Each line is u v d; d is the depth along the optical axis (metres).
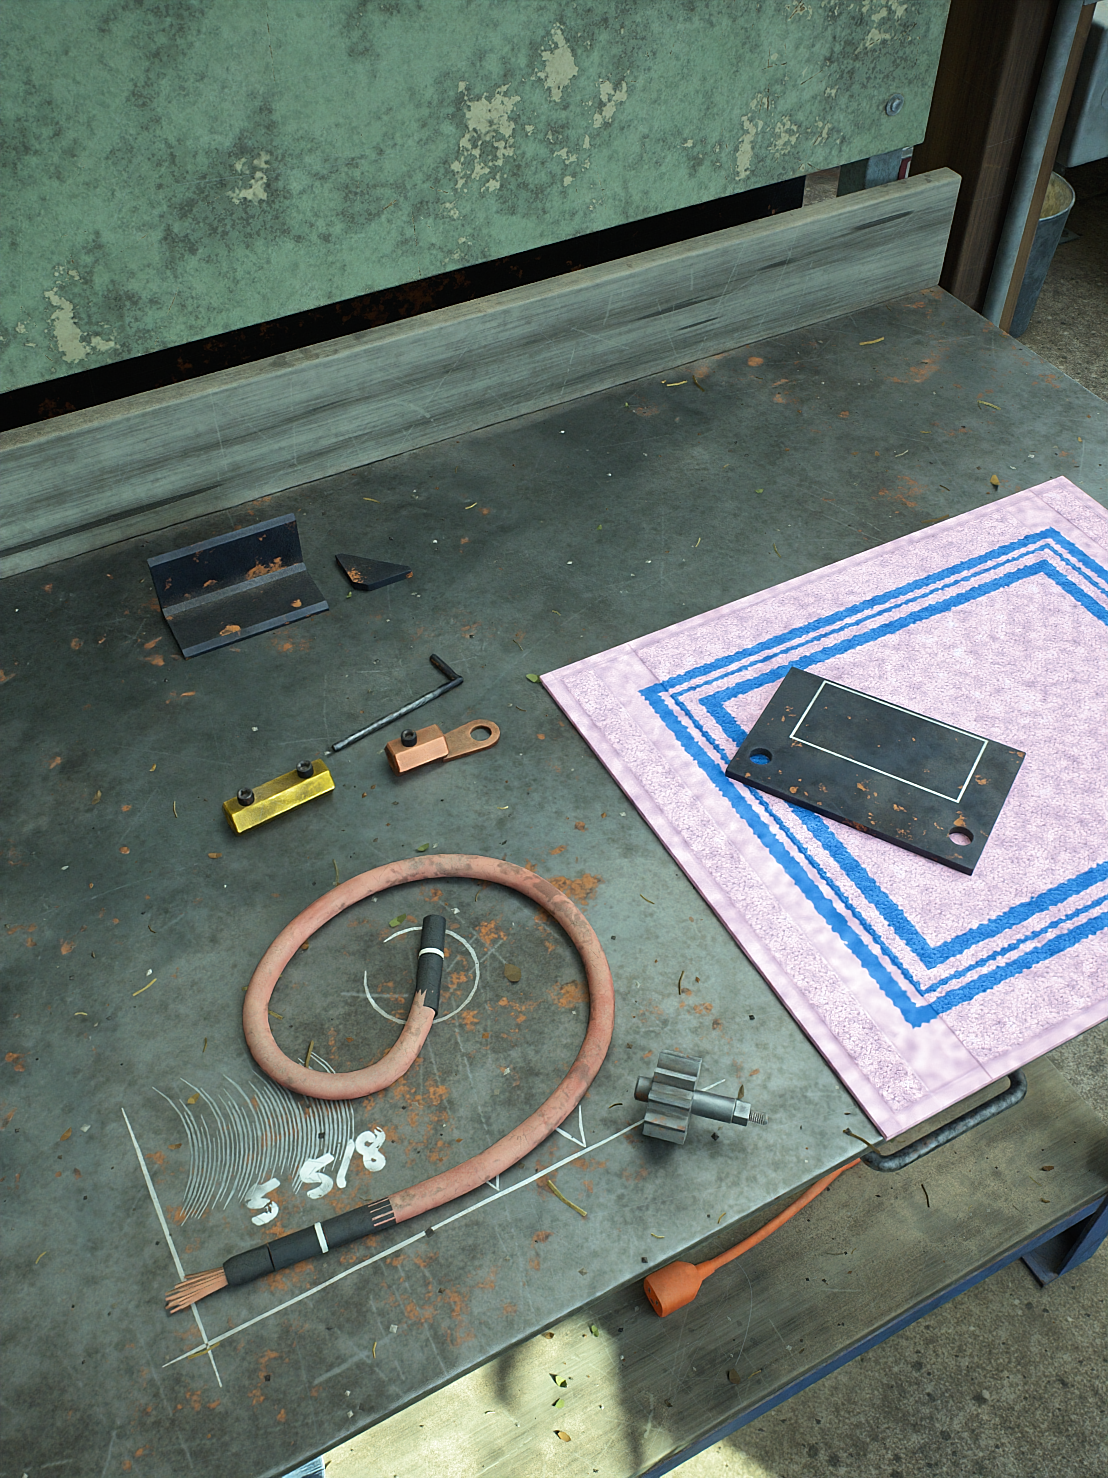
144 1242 0.635
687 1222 0.639
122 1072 0.694
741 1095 0.681
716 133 1.021
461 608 0.930
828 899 0.758
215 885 0.774
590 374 1.087
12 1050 0.704
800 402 1.092
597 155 0.984
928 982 0.721
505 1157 0.649
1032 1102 1.373
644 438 1.061
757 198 1.290
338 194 0.909
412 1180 0.654
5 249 0.830
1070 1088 1.383
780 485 1.019
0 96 0.773
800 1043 0.702
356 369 0.979
